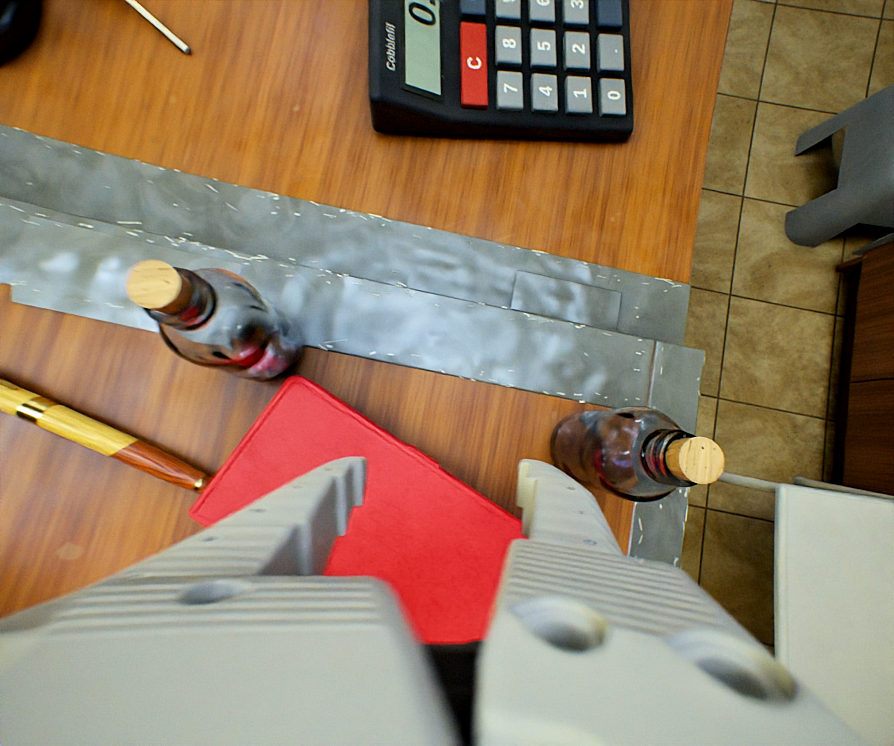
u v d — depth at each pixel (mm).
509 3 268
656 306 271
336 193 266
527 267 268
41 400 209
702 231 1221
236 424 223
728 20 301
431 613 200
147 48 268
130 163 257
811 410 1177
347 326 233
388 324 235
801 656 649
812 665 649
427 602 201
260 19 276
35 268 224
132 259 228
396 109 249
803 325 1207
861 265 1146
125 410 220
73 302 224
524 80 268
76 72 262
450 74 262
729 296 1202
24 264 224
